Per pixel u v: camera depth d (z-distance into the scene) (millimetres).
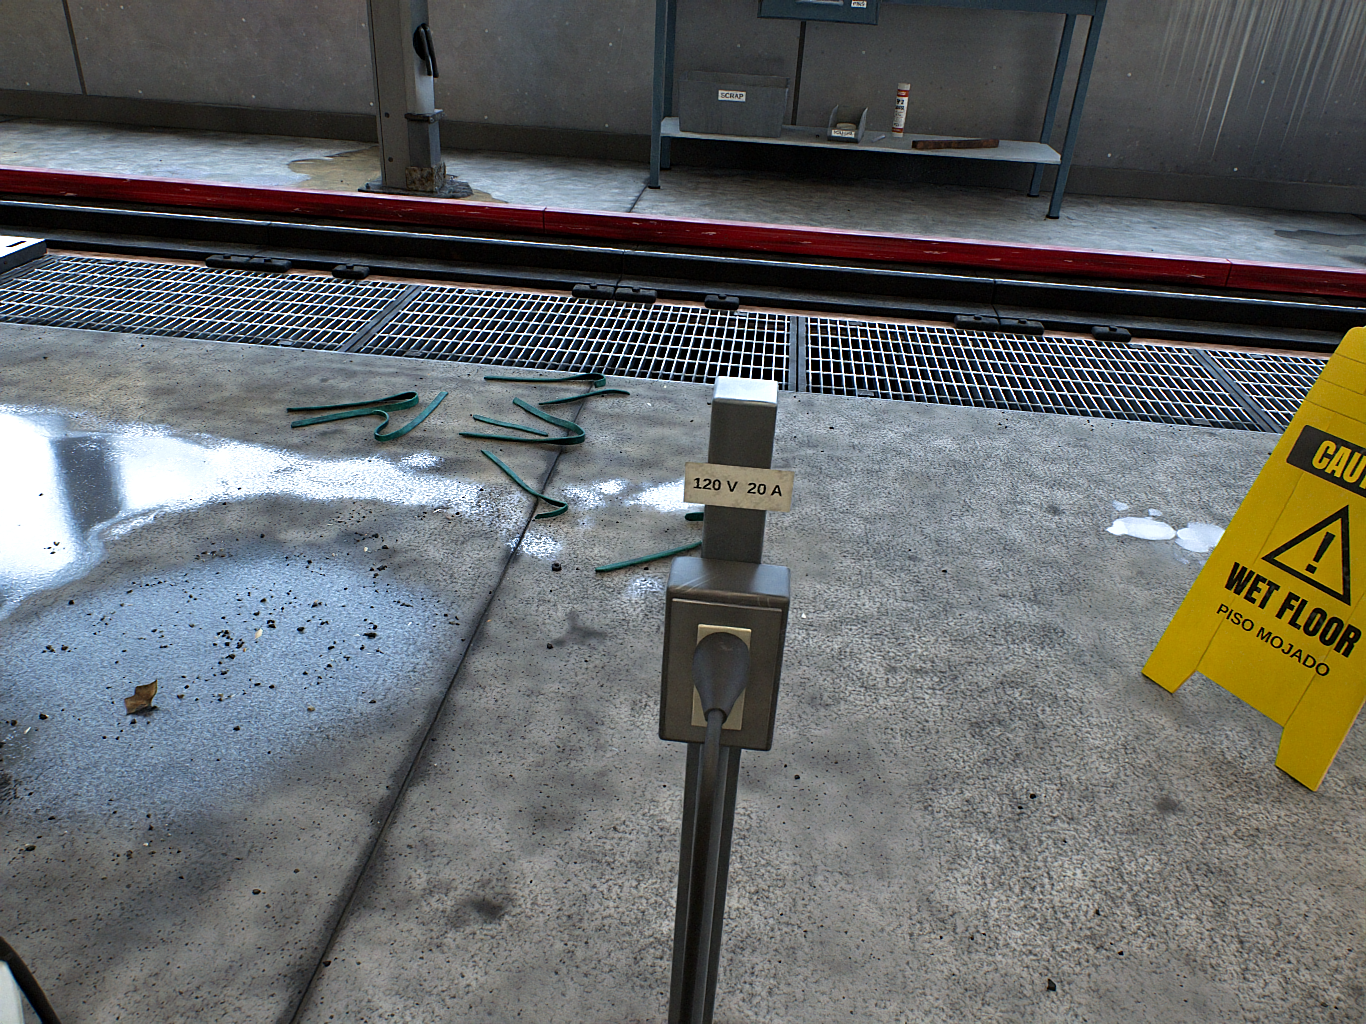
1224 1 4709
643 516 2066
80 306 2999
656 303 3276
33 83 5443
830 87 5053
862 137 4763
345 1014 1096
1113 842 1366
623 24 5013
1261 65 4817
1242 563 1565
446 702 1543
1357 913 1283
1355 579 1436
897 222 4399
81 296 3045
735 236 3701
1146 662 1721
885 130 5122
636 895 1251
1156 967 1199
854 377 2793
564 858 1295
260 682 1560
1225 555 1587
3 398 2396
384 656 1631
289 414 2400
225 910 1202
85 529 1915
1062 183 4541
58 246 3443
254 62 5276
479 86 5219
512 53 5128
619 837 1330
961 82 4982
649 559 1907
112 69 5366
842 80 5033
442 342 2888
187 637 1647
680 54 5051
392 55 4172
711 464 655
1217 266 3580
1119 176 5065
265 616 1707
